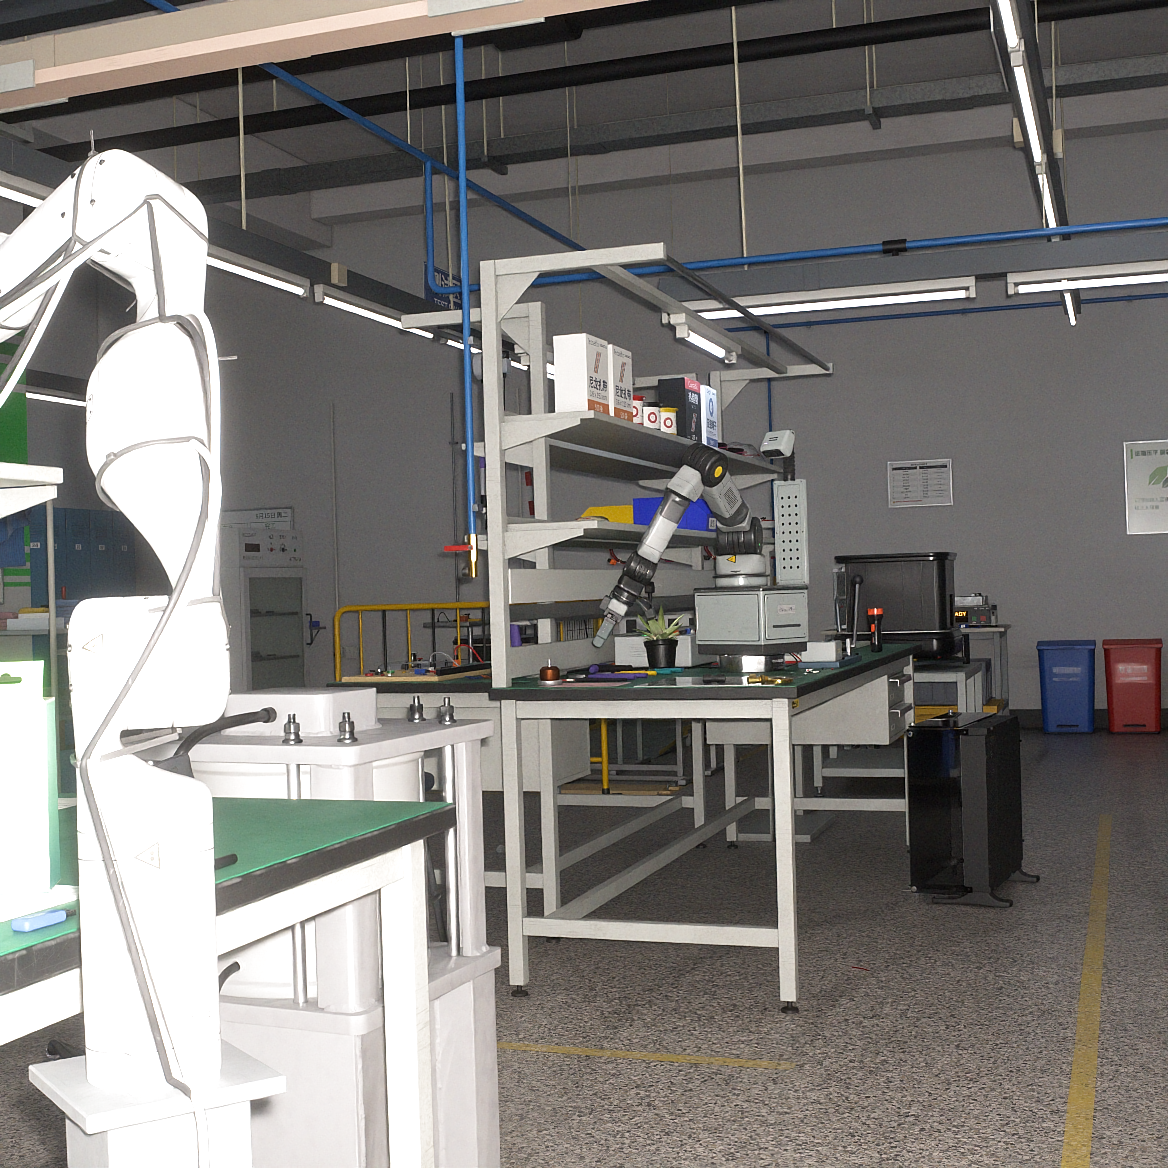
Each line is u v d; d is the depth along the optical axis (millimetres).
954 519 10823
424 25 3096
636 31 9453
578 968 4285
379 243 12303
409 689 4727
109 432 1132
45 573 11564
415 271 12198
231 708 2273
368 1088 2069
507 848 4007
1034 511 10642
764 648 4286
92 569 12299
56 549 11886
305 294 6873
